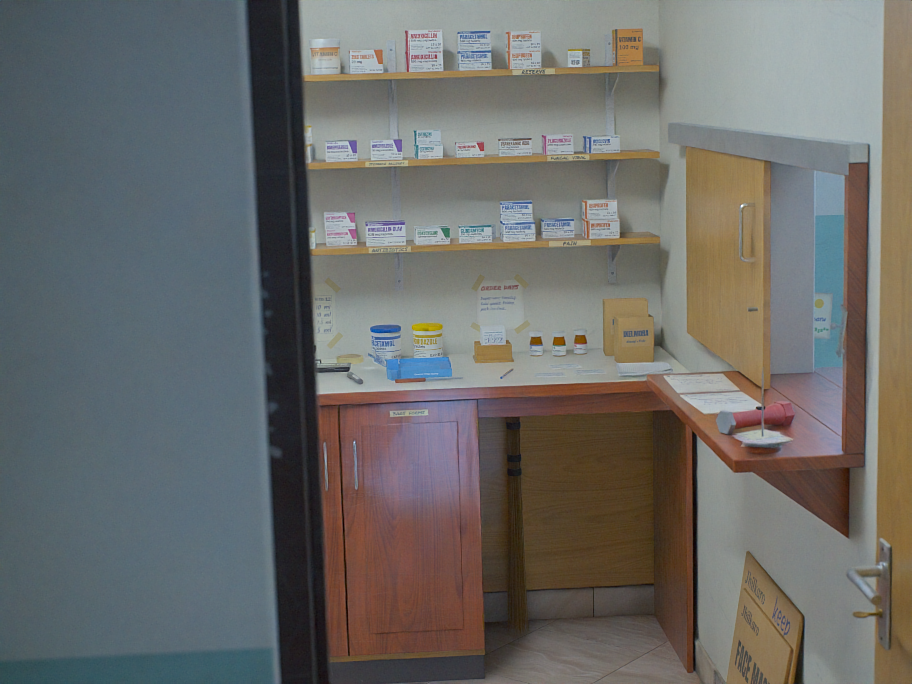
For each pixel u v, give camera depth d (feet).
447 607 15.204
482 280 16.617
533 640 16.586
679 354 15.942
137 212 4.111
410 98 16.271
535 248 16.604
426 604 15.185
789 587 12.108
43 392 4.171
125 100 4.064
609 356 16.249
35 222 4.098
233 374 4.195
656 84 16.410
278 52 4.197
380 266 16.529
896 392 7.422
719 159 13.376
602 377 15.124
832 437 10.609
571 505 16.982
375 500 14.989
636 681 15.379
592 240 15.966
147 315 4.156
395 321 16.632
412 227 16.485
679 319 15.873
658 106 16.447
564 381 14.981
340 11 16.086
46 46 4.029
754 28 12.491
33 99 4.048
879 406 7.688
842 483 10.470
